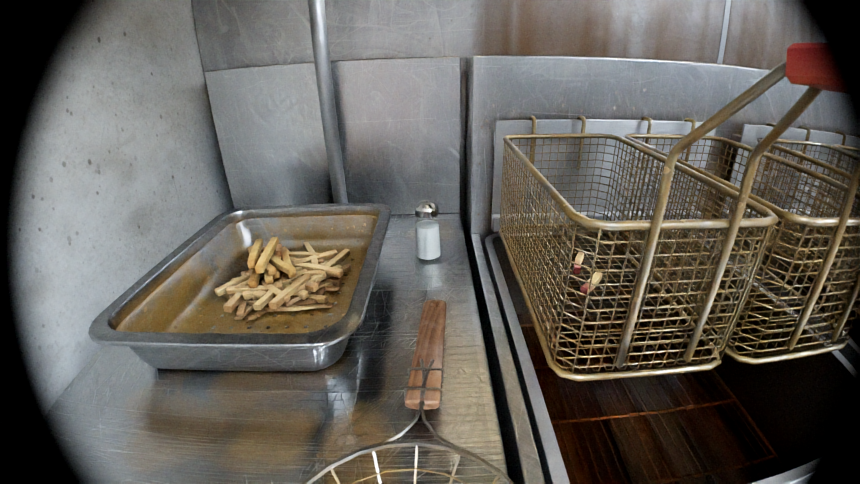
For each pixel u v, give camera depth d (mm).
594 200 579
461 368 355
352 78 602
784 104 537
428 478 258
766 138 200
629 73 521
